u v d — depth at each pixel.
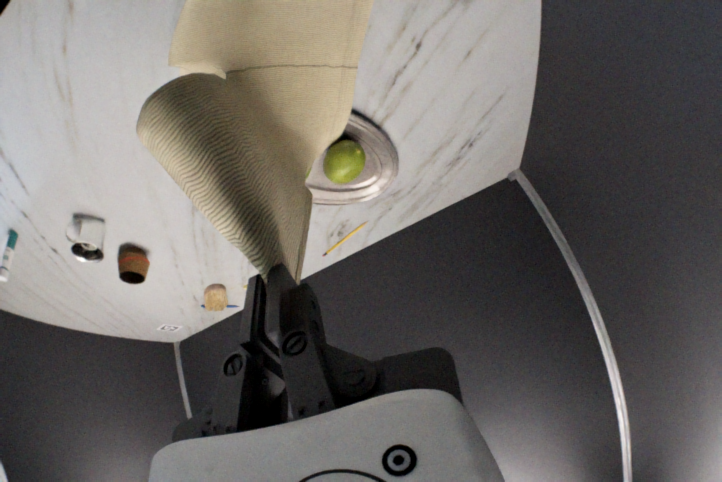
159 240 0.367
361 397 0.060
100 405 0.437
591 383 0.375
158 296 0.533
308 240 0.567
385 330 0.615
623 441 0.264
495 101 0.346
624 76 0.131
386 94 0.294
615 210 0.268
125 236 0.313
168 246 0.392
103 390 0.484
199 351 0.867
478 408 0.474
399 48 0.234
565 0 0.129
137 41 0.108
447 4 0.184
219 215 0.097
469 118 0.373
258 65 0.194
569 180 0.373
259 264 0.102
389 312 0.624
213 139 0.091
